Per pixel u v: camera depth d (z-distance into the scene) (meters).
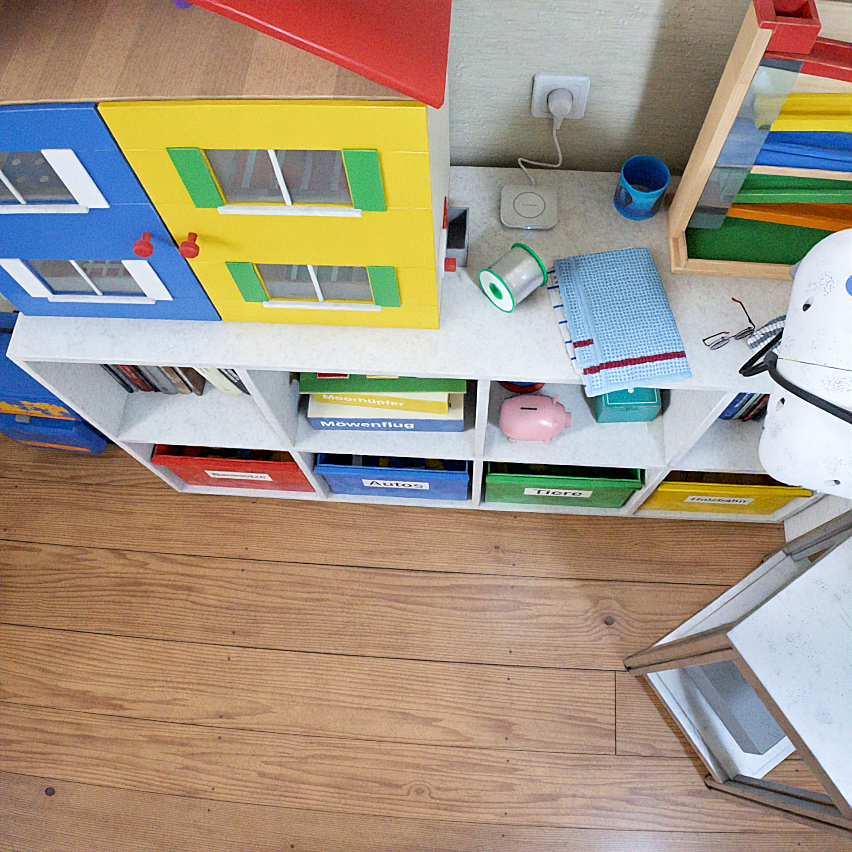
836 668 0.948
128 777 1.557
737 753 1.410
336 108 0.663
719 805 1.505
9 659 1.658
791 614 0.978
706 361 1.027
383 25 0.642
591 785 1.531
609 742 1.563
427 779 1.545
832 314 0.579
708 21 0.905
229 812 1.527
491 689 1.613
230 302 1.015
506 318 1.061
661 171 1.091
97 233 0.871
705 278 1.078
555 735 1.572
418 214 0.806
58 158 0.738
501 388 1.422
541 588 1.694
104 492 1.810
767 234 1.084
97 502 1.800
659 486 1.493
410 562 1.725
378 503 1.733
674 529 1.737
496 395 1.416
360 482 1.629
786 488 1.483
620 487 1.494
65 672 1.645
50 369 1.160
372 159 0.722
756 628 0.973
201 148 0.722
